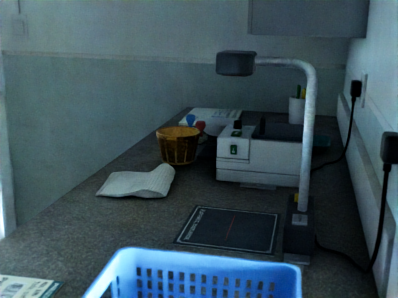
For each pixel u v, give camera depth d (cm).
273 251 76.5
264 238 80.9
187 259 58.1
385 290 64.3
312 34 125.8
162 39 192.6
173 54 193.2
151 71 197.0
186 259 58.1
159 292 59.6
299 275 53.9
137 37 194.5
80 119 209.6
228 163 107.2
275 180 106.0
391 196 72.4
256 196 100.1
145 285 59.8
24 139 218.2
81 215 88.8
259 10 127.0
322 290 66.2
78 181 218.0
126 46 196.5
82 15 197.0
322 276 69.8
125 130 206.4
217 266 57.6
